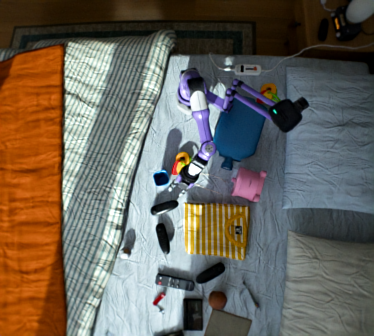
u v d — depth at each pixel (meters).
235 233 1.077
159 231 1.115
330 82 1.098
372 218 1.087
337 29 1.272
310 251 0.991
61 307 1.041
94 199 1.111
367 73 1.217
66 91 1.245
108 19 2.038
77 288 1.058
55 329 1.022
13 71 1.277
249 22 1.934
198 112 0.812
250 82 1.248
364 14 1.155
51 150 1.178
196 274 1.102
